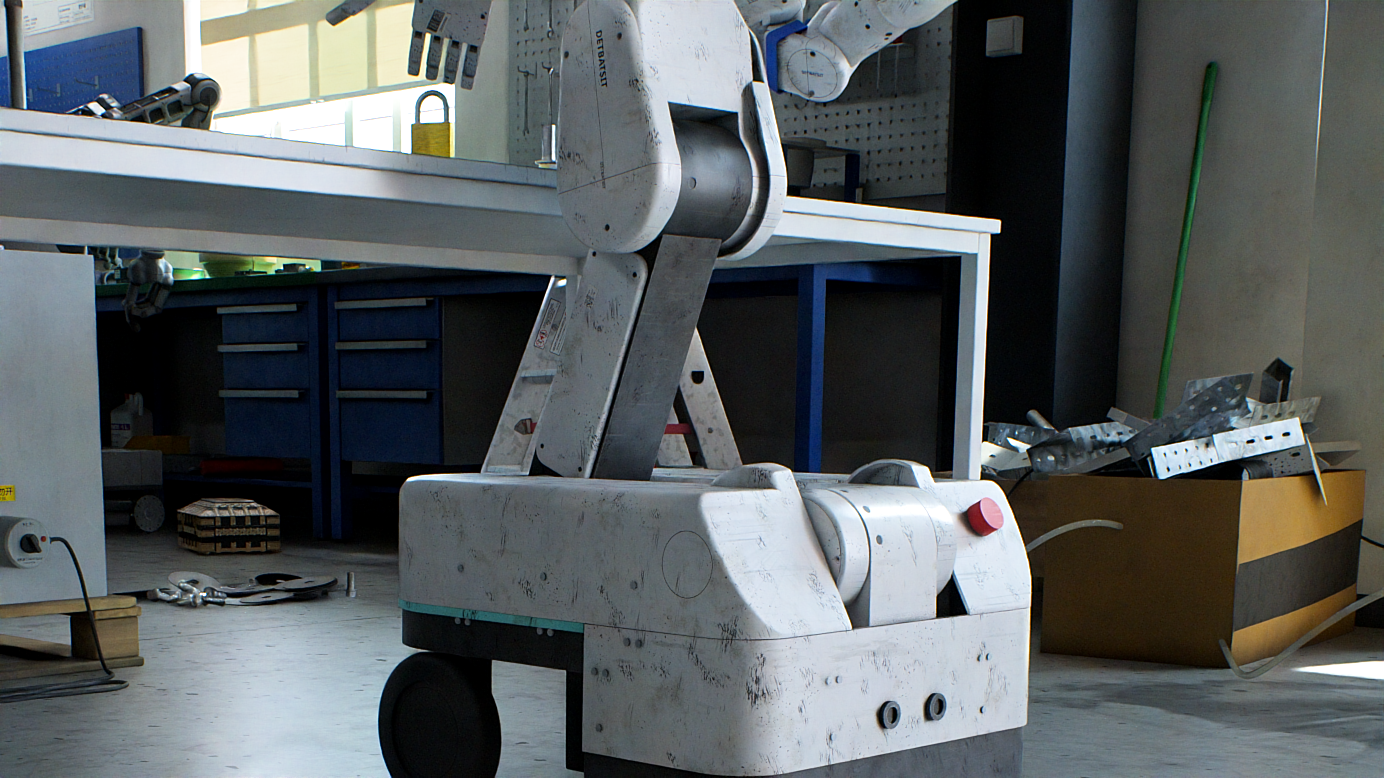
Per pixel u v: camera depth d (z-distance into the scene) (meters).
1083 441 3.748
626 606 1.979
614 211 2.124
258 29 7.598
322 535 6.457
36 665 3.372
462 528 2.141
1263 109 4.827
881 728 2.035
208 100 6.477
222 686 3.253
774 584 1.925
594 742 2.033
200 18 7.848
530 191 2.292
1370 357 4.094
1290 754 2.685
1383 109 4.011
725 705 1.909
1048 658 3.659
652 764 1.983
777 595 1.922
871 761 2.036
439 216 2.704
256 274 6.815
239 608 4.433
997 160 5.185
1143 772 2.550
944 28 5.396
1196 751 2.704
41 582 3.394
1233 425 3.702
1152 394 5.131
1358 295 4.095
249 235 3.018
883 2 2.264
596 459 2.277
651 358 2.247
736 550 1.907
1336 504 3.878
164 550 6.051
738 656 1.899
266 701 3.097
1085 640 3.677
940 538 2.091
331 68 7.326
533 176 2.279
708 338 6.158
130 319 6.744
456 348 5.992
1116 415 3.693
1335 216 4.107
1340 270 4.115
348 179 2.112
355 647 3.763
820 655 1.950
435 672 2.224
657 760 1.973
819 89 2.383
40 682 3.287
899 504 2.065
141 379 8.221
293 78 7.488
